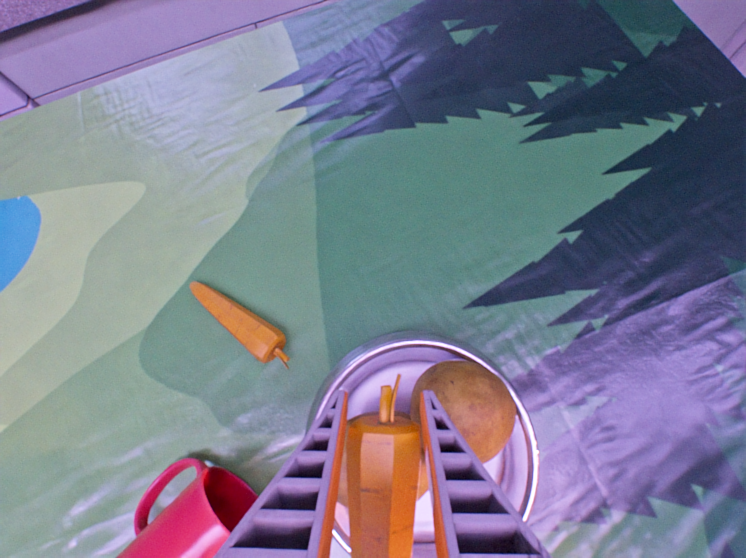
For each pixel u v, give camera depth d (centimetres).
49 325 40.1
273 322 38.4
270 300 39.2
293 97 47.7
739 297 35.8
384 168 43.3
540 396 34.4
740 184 39.6
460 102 45.6
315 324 38.1
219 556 9.8
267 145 45.6
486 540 10.9
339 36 50.6
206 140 46.5
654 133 42.3
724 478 31.1
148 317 39.6
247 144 45.9
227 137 46.4
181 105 48.7
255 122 46.9
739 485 30.9
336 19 51.6
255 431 35.2
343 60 49.1
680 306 36.0
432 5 51.2
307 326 38.1
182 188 44.5
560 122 43.6
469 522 10.7
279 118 46.8
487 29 49.1
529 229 39.7
